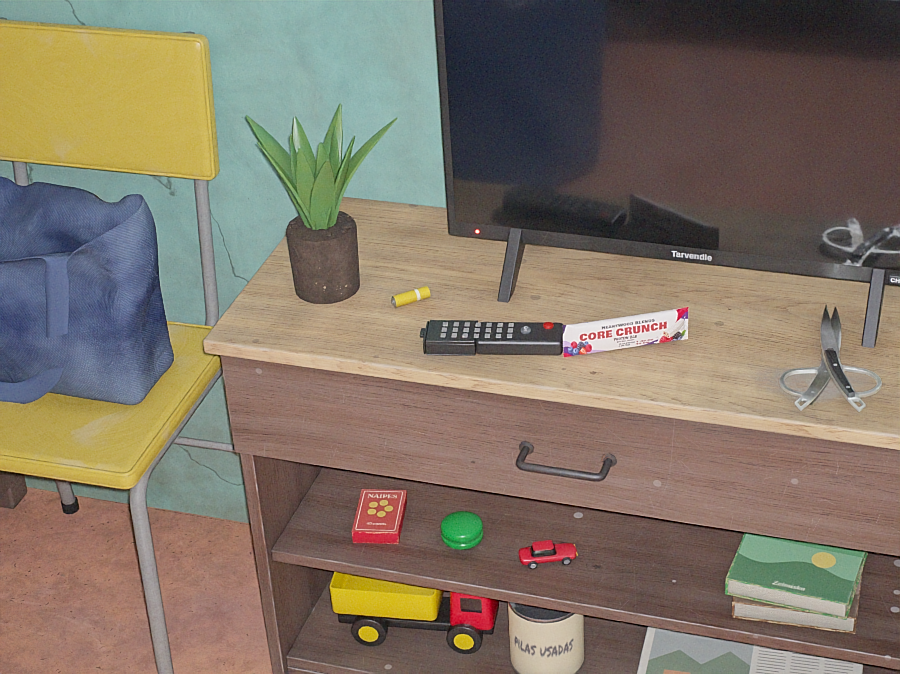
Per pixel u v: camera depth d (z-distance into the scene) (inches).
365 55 92.17
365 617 98.06
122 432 91.42
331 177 83.57
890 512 79.29
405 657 98.03
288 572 97.45
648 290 87.23
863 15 76.39
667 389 80.16
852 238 82.20
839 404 78.47
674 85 80.90
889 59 77.07
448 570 92.42
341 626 100.41
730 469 80.77
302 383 86.00
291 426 87.70
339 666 97.75
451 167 86.95
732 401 79.11
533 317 85.78
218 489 112.27
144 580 93.20
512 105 84.05
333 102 94.39
